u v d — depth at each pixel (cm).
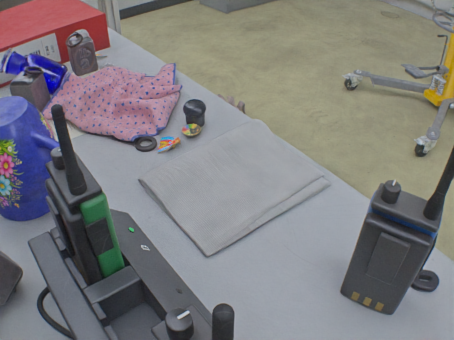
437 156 175.2
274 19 310.4
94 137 55.3
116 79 64.7
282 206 43.6
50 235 34.7
